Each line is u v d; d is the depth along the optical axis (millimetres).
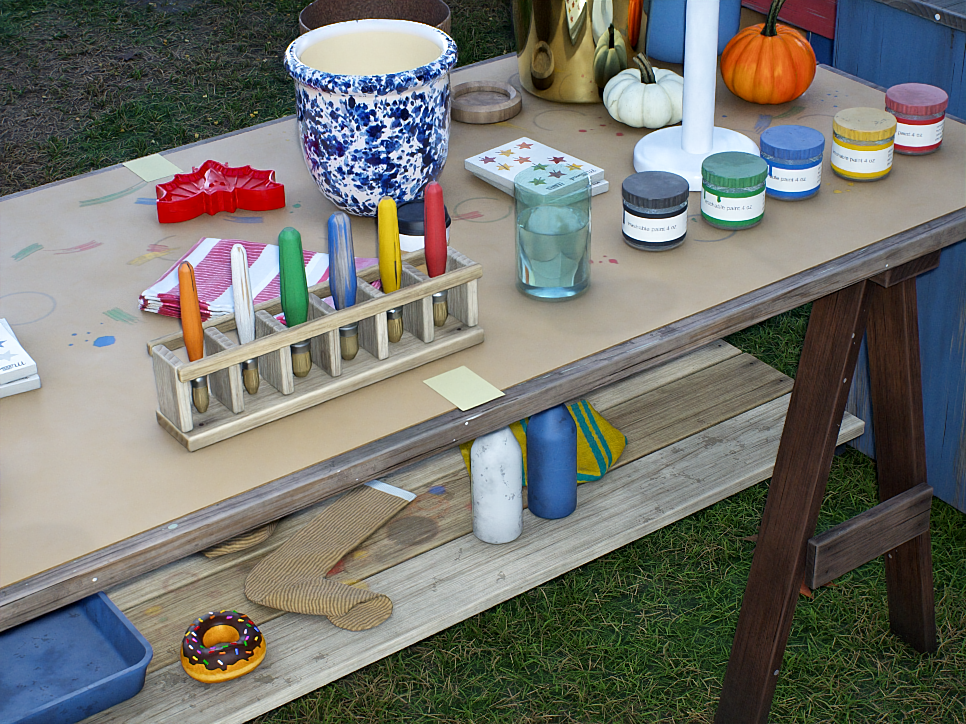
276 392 1758
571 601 2672
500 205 2145
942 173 2193
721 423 2456
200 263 2004
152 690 2010
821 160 2129
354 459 1686
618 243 2052
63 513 1618
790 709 2458
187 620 2115
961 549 2768
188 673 2011
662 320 1896
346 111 2015
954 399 2690
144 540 1583
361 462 1685
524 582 2170
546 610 2665
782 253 2021
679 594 2683
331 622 2106
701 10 2110
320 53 2125
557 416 2208
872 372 2309
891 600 2553
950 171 2197
